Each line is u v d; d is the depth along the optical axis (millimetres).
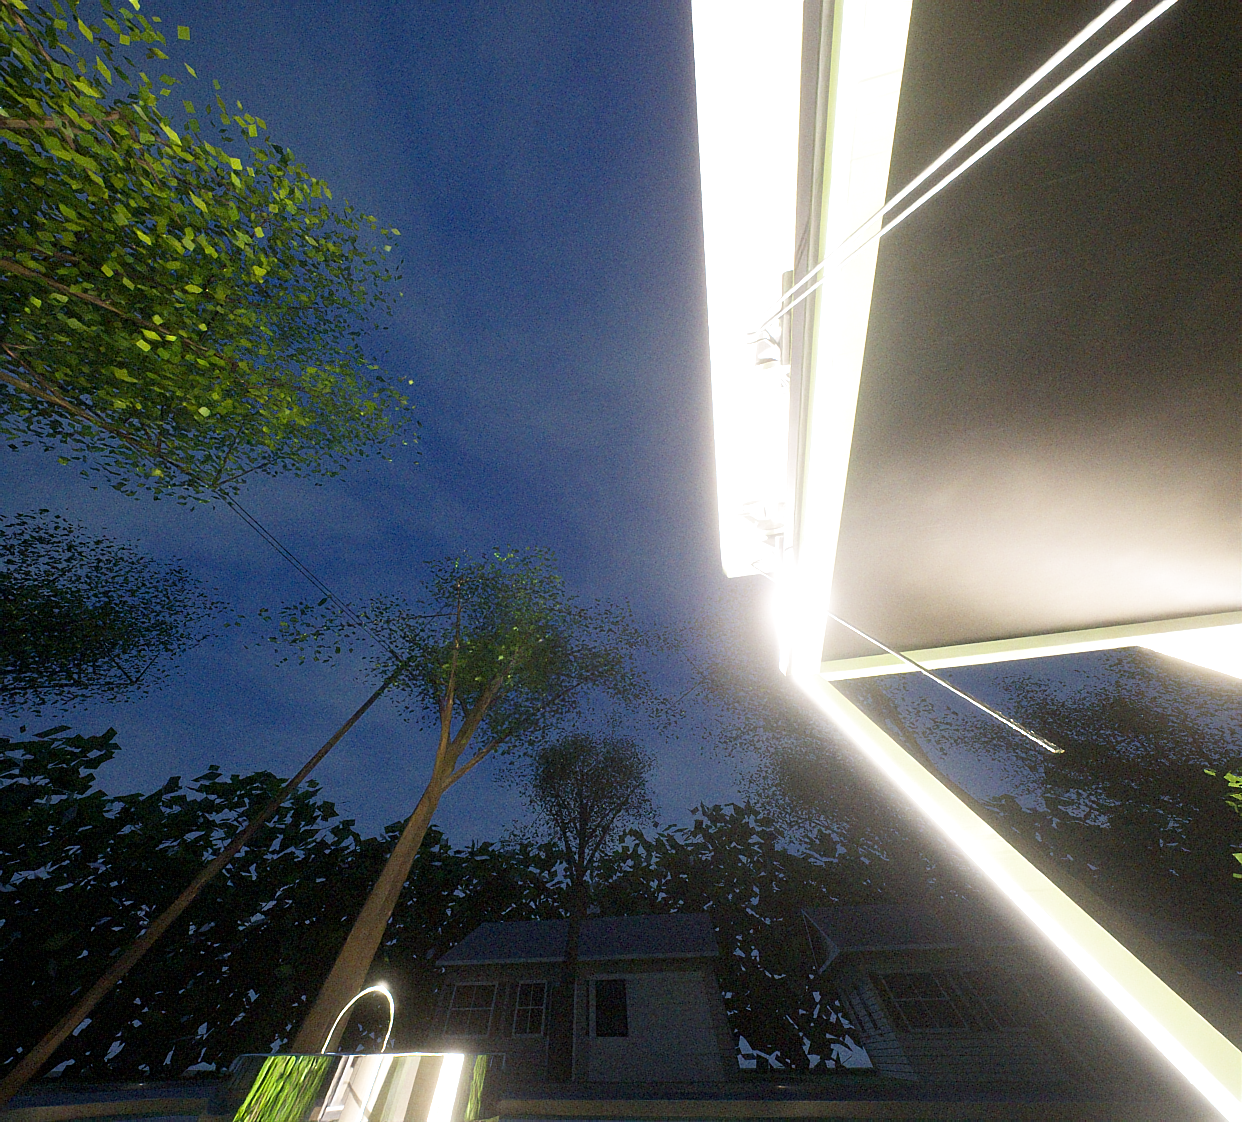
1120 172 287
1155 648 839
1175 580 534
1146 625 577
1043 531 483
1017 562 513
